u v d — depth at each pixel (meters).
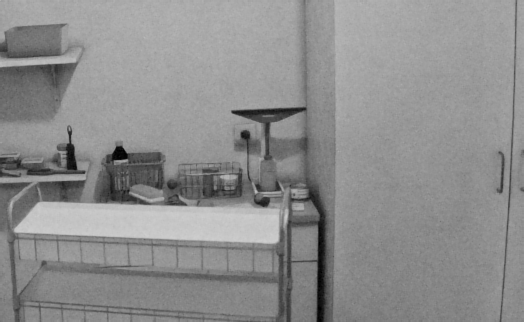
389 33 2.816
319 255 3.300
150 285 2.629
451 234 2.927
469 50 2.785
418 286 2.985
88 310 2.493
